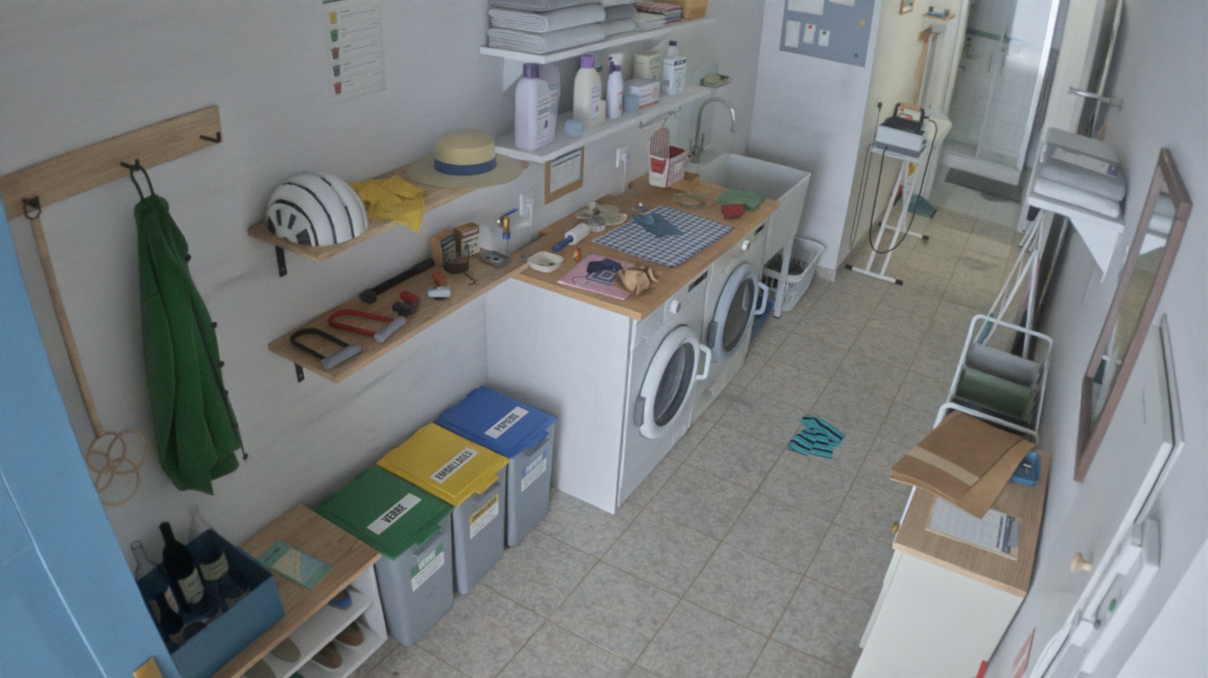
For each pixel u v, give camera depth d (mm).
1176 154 1468
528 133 2529
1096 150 2435
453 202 2595
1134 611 869
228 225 1856
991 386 2975
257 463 2181
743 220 3301
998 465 2012
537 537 2939
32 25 1261
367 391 2516
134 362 1728
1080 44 5062
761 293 4592
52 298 1439
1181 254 1226
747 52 4365
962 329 4480
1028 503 1920
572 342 2790
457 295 2367
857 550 2938
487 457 2606
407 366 2657
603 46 2603
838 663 2484
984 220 6074
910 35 4959
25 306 816
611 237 3065
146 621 1106
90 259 1550
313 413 2327
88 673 1024
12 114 1290
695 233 3143
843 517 3095
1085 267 2800
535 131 2529
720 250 3035
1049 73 6613
